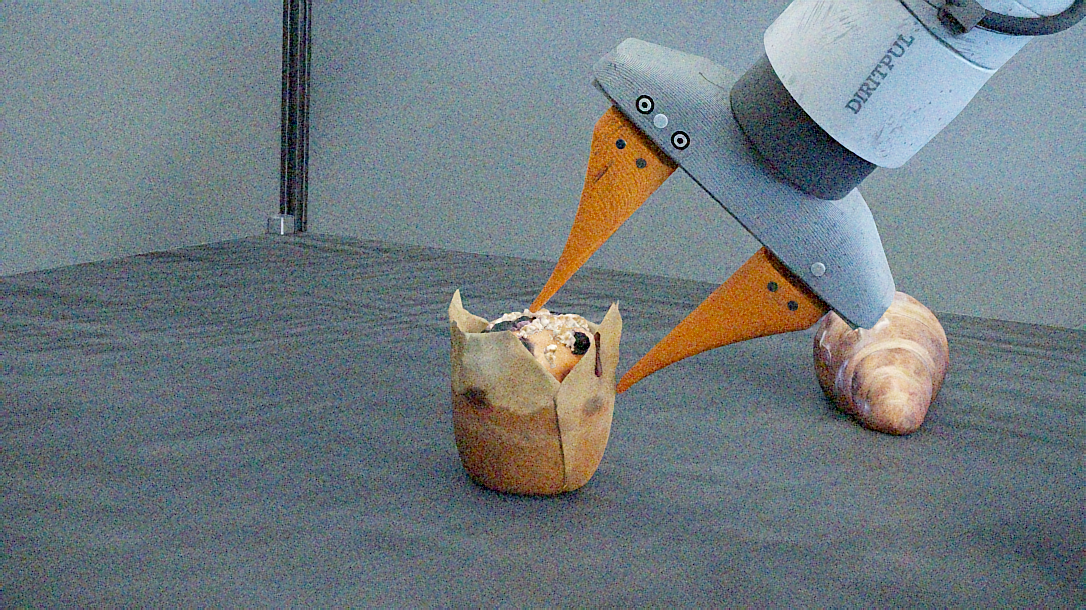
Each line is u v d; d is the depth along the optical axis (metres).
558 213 1.294
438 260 1.284
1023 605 0.539
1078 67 1.079
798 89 0.529
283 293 1.090
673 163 0.590
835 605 0.530
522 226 1.312
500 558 0.561
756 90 0.550
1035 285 1.116
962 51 0.507
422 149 1.349
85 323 0.949
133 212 1.225
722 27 1.200
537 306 0.639
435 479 0.656
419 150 1.350
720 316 0.605
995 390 0.887
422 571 0.543
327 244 1.345
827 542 0.598
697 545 0.586
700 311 0.612
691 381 0.871
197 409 0.753
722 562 0.568
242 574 0.531
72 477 0.633
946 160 1.133
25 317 0.958
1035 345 1.034
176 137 1.262
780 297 0.590
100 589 0.511
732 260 1.225
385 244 1.363
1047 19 0.498
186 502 0.607
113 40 1.178
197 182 1.295
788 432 0.766
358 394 0.801
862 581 0.555
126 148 1.208
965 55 0.508
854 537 0.605
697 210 1.233
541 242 1.306
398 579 0.534
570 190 1.285
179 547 0.555
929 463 0.721
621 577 0.547
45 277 1.107
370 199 1.383
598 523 0.607
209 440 0.699
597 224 0.607
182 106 1.264
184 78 1.261
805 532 0.609
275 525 0.585
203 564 0.539
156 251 1.256
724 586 0.543
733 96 0.562
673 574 0.553
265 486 0.634
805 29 0.528
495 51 1.299
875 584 0.553
